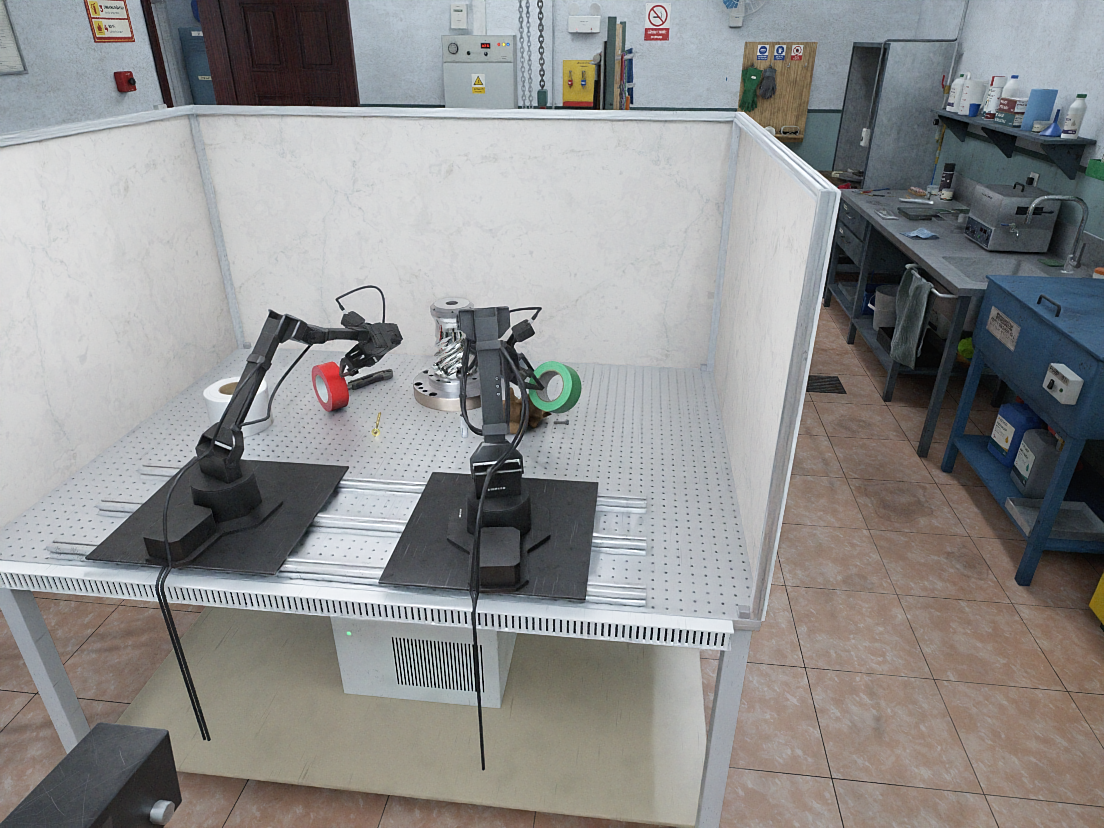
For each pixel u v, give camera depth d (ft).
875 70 19.153
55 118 10.426
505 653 6.471
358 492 5.384
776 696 7.433
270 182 7.075
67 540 4.739
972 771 6.679
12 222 4.964
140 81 12.123
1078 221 11.324
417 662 6.212
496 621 4.344
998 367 9.602
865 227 14.910
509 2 19.578
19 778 6.601
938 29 17.308
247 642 7.047
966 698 7.414
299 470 5.467
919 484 10.945
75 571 4.633
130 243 6.131
